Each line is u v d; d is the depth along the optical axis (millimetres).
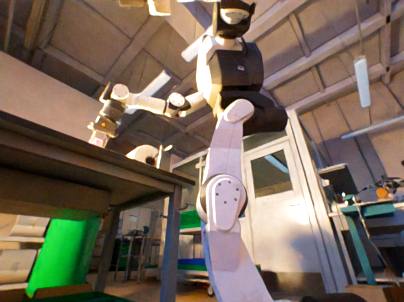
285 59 4510
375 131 4726
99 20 3531
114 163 772
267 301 420
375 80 5085
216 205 465
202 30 3154
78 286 1006
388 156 4361
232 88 769
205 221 567
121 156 752
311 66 4545
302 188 2425
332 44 3996
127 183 990
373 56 4438
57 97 2800
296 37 4033
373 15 3602
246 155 3262
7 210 907
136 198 1256
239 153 615
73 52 4212
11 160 730
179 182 988
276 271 2257
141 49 3976
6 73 2398
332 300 459
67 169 818
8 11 3428
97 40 3992
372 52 4345
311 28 3864
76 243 1435
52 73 4686
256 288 430
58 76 4773
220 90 759
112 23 3701
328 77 4993
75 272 1374
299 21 3741
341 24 3790
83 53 4244
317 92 5439
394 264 1727
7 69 2420
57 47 4092
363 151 4746
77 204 901
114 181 961
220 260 438
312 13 3609
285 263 2225
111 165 768
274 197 2638
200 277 2957
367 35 3989
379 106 4868
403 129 4352
